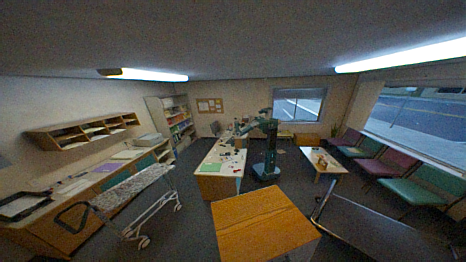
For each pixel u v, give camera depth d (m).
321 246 1.481
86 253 1.494
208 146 4.078
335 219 1.534
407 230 1.395
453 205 1.637
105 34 0.463
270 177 2.373
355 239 1.332
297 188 2.315
